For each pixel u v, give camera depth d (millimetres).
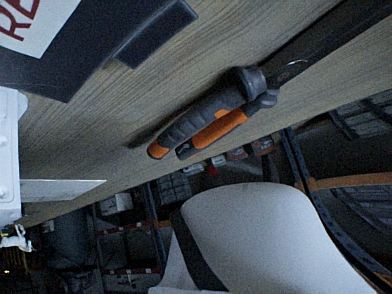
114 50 89
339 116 1129
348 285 62
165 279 93
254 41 118
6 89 108
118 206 2283
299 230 70
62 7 64
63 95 111
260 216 78
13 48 74
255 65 143
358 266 1368
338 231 1049
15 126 106
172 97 166
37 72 91
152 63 127
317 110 250
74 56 88
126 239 2708
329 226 1064
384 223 1057
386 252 1332
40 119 159
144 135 224
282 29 115
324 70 167
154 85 148
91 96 145
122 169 329
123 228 2120
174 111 188
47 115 156
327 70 169
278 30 115
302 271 62
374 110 1086
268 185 87
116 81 136
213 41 116
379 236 1336
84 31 76
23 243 677
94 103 153
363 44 155
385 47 168
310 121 1282
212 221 89
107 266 2962
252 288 61
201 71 142
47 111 151
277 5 102
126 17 74
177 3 71
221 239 81
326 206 1426
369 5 110
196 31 107
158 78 141
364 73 193
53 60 87
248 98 143
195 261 70
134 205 2712
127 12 72
